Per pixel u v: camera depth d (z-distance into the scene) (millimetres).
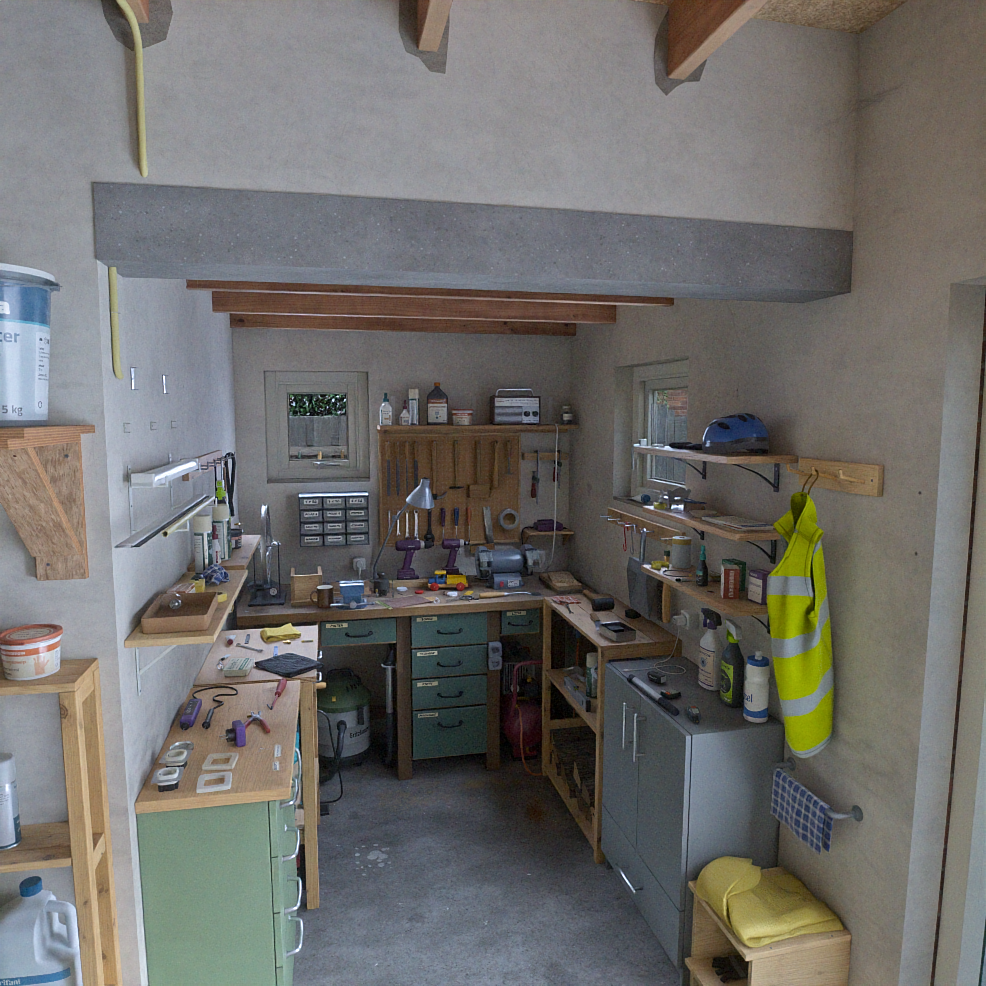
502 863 2927
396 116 1626
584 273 1755
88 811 1502
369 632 3452
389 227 1644
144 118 1504
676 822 2239
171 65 1515
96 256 1522
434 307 3296
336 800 3362
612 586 3615
